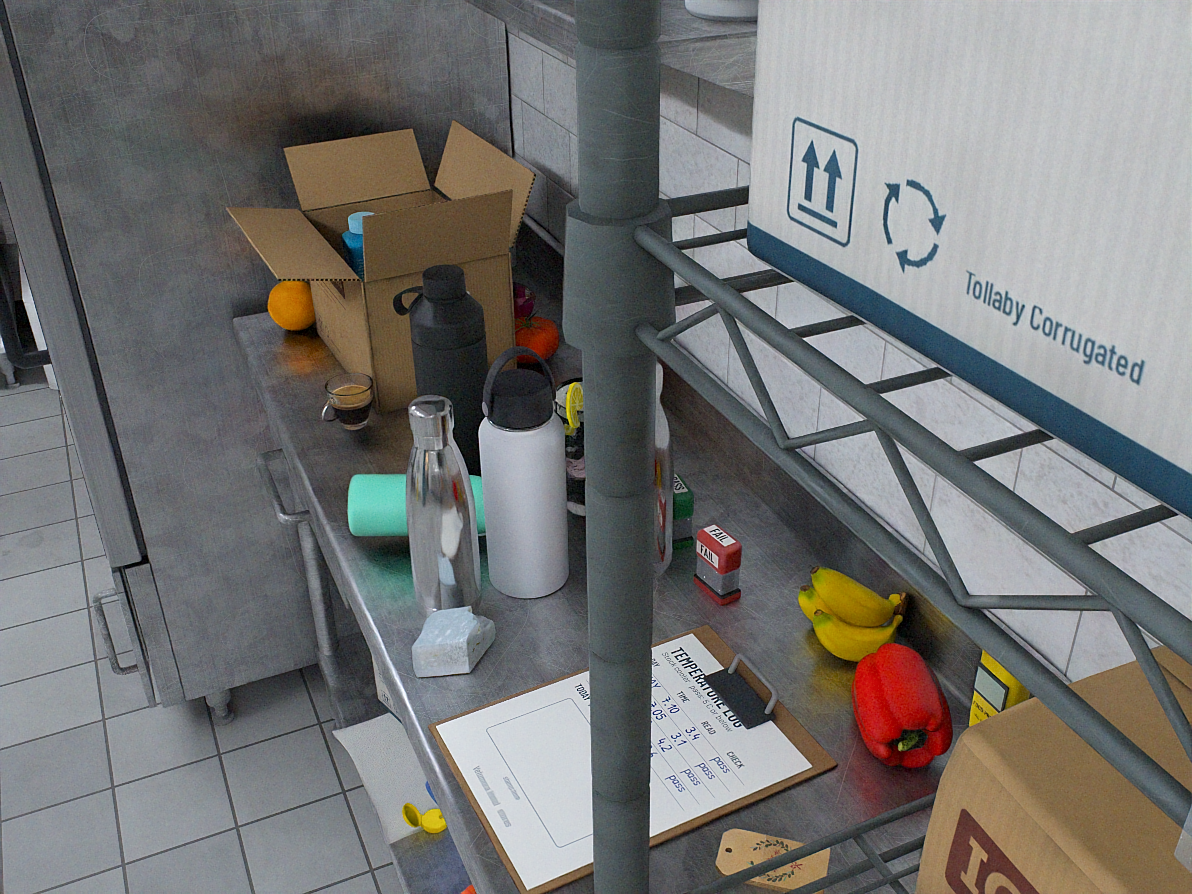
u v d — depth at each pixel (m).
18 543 2.964
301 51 1.820
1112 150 0.208
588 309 0.367
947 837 0.391
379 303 1.575
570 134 1.804
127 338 1.918
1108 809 0.346
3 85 1.675
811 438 0.288
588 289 0.364
